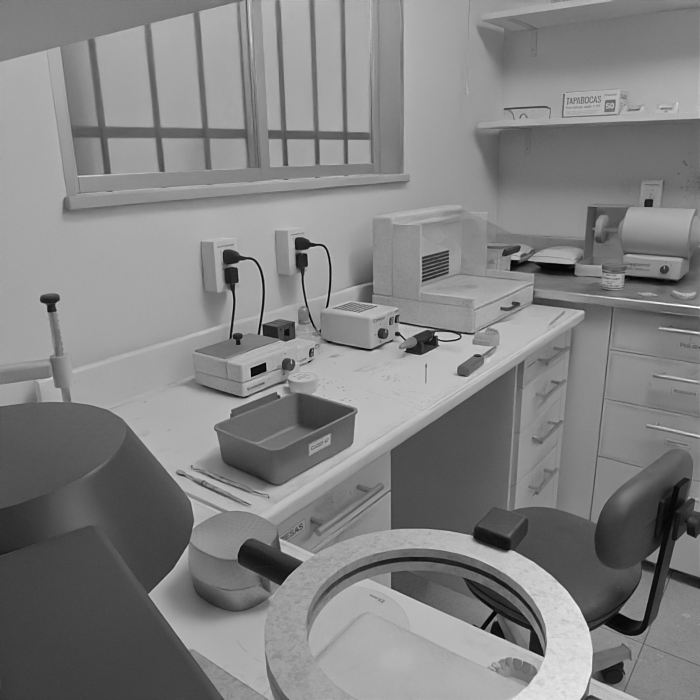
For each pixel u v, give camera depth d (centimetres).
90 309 119.7
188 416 116.4
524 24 222.7
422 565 36.2
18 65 101.9
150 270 129.2
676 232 193.4
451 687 42.0
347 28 178.6
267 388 129.7
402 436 109.5
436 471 187.3
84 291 118.1
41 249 110.2
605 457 198.2
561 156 238.2
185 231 134.7
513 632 161.7
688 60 205.3
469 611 185.7
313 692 26.2
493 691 41.6
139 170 129.9
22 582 20.2
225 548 65.7
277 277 160.1
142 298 128.7
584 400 197.7
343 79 180.9
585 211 238.0
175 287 135.0
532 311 187.3
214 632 62.7
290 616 30.7
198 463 98.2
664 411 183.6
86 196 113.3
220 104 143.9
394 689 42.0
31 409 32.1
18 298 108.3
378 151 199.1
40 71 104.9
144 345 131.0
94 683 16.2
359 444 103.4
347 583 34.9
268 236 155.1
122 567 21.0
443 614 64.5
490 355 147.3
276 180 170.0
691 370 176.3
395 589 196.2
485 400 171.0
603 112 206.9
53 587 20.0
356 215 182.7
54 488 24.1
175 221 132.2
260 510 84.6
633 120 196.1
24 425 30.1
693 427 179.7
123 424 30.0
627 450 193.3
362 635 46.9
